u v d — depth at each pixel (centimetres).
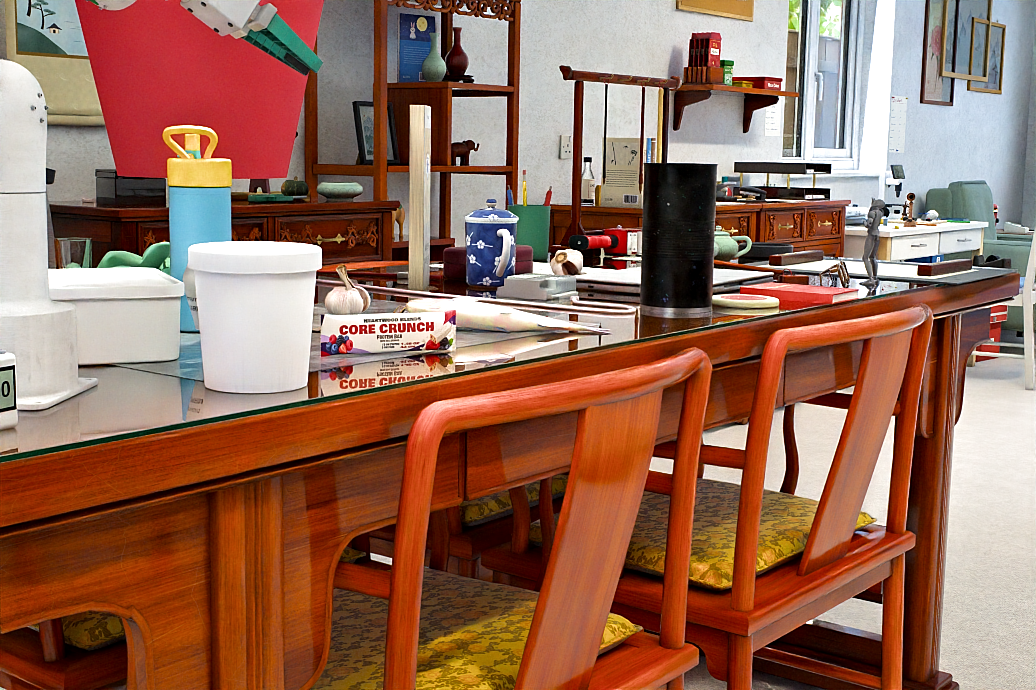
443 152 398.3
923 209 773.1
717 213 500.5
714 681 274.2
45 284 116.9
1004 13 845.4
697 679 275.1
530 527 214.7
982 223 671.5
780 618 192.6
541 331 164.4
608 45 512.1
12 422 104.2
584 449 138.0
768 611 188.8
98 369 136.1
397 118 407.8
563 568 142.7
